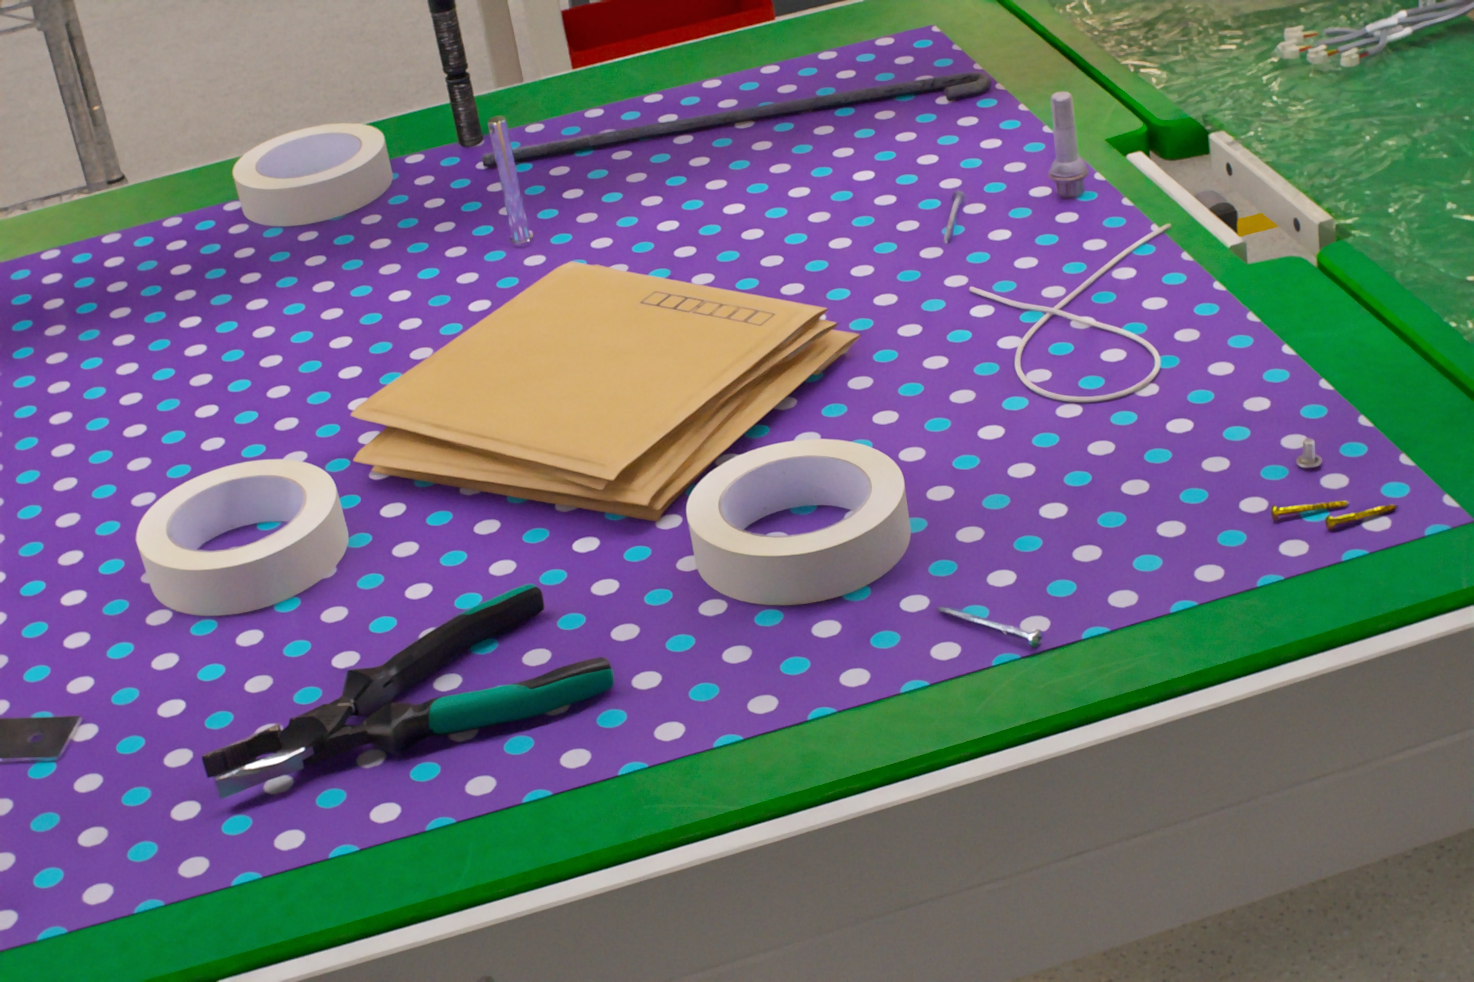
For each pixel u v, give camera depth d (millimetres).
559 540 1343
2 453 1537
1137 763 1146
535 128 1857
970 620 1213
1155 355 1410
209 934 1101
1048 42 1872
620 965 1119
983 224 1597
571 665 1207
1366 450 1295
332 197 1763
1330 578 1203
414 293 1641
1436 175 1563
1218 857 1187
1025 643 1195
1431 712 1181
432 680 1247
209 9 4865
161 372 1599
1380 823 1206
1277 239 3301
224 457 1485
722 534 1265
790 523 1322
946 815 1129
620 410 1379
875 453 1311
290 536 1331
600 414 1378
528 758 1178
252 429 1511
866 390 1433
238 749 1191
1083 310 1476
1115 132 1692
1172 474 1305
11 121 4495
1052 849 1156
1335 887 2202
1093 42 1838
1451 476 1263
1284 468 1293
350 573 1348
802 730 1165
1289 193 1574
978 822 1136
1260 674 1156
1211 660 1162
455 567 1336
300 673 1270
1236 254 1529
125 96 4504
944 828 1133
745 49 1933
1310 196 1567
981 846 1143
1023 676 1174
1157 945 2176
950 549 1276
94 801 1200
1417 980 2084
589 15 3569
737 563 1252
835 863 1125
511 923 1092
